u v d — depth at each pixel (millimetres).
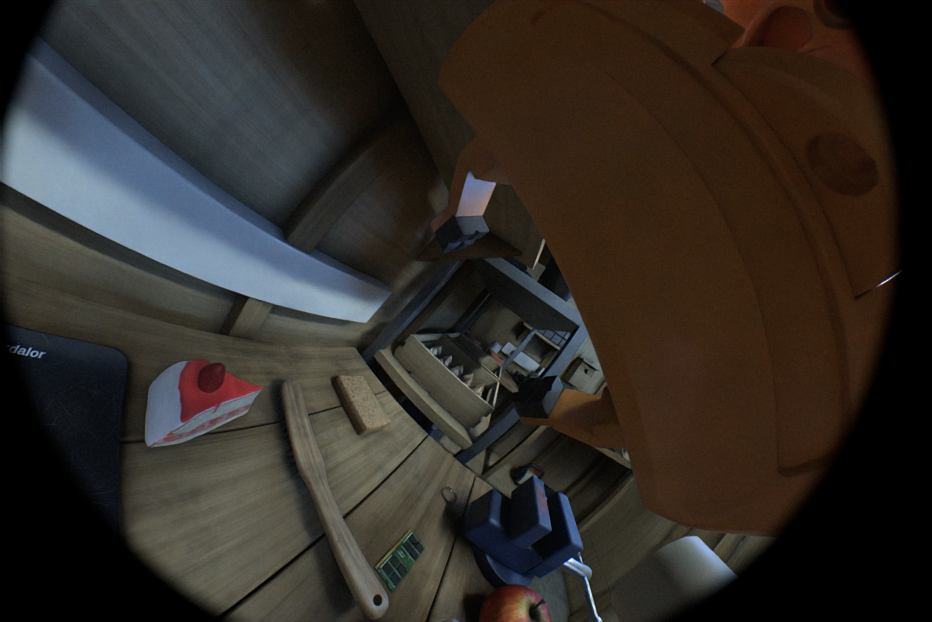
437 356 681
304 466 81
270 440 93
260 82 120
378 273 425
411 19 107
